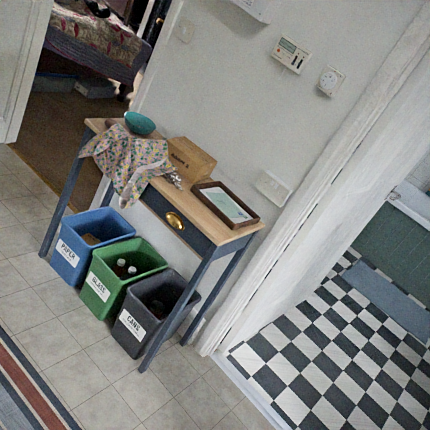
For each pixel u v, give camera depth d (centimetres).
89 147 206.4
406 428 272.0
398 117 188.4
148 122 226.7
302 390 256.8
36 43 282.2
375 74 172.8
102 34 380.6
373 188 242.8
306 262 255.6
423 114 217.9
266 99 199.8
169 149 208.2
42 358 204.0
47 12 276.7
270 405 238.7
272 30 193.5
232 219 194.9
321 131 188.7
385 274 409.0
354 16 175.4
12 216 262.3
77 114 387.3
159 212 196.2
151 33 550.8
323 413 251.2
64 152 334.8
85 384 203.2
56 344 211.9
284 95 195.0
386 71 170.6
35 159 313.0
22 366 197.3
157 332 216.8
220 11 205.3
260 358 260.7
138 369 219.3
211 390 229.6
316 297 333.1
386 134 192.8
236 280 224.2
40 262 244.8
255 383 245.2
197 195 198.3
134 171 196.2
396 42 169.1
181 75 222.2
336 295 347.1
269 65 196.6
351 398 269.7
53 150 330.6
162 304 243.2
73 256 233.0
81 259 230.5
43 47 351.7
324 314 321.2
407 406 286.8
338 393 267.9
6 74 285.2
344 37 178.4
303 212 200.1
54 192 294.4
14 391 188.4
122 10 552.0
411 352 333.3
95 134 209.5
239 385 239.4
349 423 254.4
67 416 189.5
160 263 242.8
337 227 249.3
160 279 235.6
